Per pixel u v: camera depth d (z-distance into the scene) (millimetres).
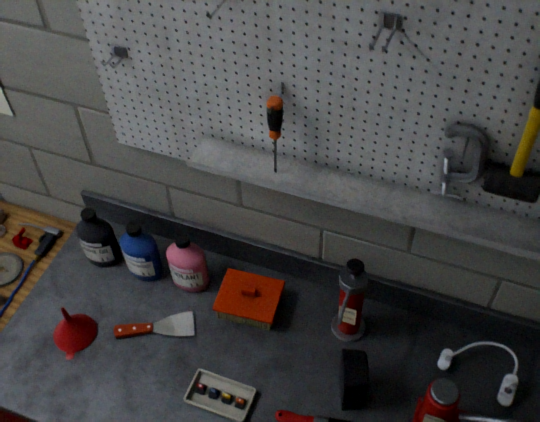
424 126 1294
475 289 1652
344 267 1775
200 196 1800
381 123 1329
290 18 1223
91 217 1790
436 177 1383
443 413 1467
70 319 1731
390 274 1737
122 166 1830
